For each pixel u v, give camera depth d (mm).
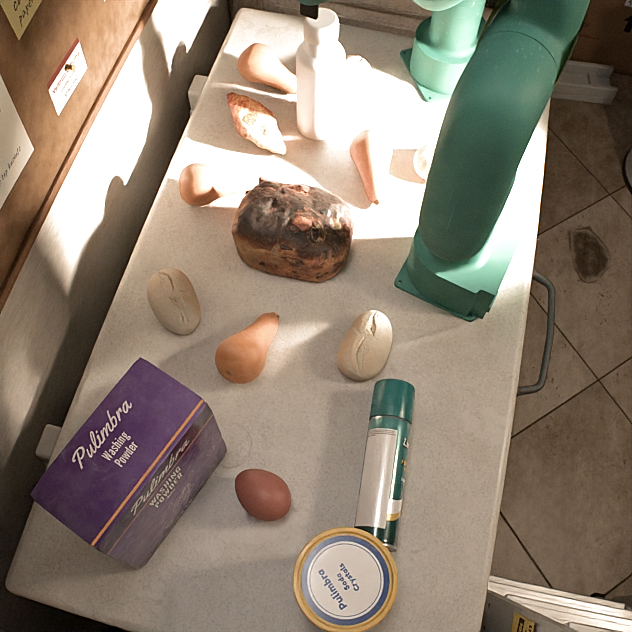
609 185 2147
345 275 1027
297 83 1044
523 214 1077
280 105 1165
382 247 1048
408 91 1181
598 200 2124
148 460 700
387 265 1035
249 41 1230
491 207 664
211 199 1044
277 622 825
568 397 1848
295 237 946
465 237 716
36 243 883
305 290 1016
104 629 1544
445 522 877
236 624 823
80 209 986
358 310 1003
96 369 961
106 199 1067
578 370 1881
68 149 889
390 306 1006
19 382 920
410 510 884
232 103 1101
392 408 883
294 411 939
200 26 1287
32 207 835
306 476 902
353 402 945
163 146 1255
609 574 1651
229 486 895
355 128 1145
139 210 1215
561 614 940
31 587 836
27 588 836
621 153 2204
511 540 1688
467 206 668
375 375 942
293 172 1105
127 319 994
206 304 1005
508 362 971
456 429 930
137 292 1012
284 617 827
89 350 1136
